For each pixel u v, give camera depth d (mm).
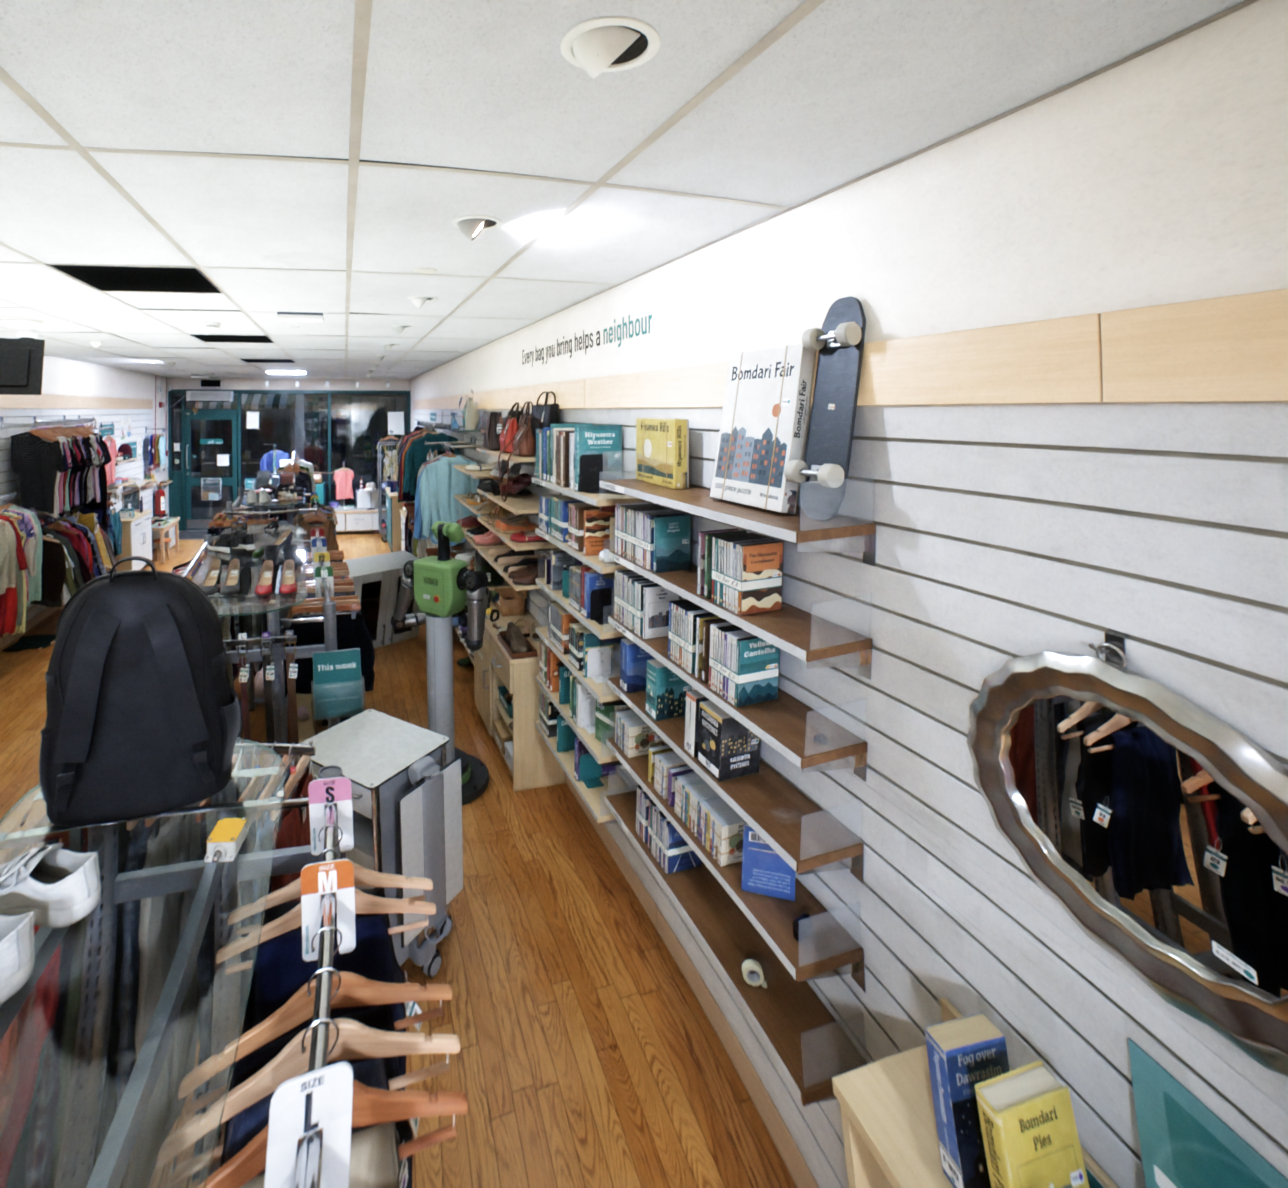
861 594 1456
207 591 2722
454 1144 1691
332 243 2138
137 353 6121
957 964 1179
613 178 1544
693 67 1005
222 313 3622
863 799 1407
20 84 997
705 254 2199
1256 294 783
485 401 5506
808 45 922
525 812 3182
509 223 1931
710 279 2170
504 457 3672
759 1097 1755
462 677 4989
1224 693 822
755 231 1915
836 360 1520
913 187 1331
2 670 4720
